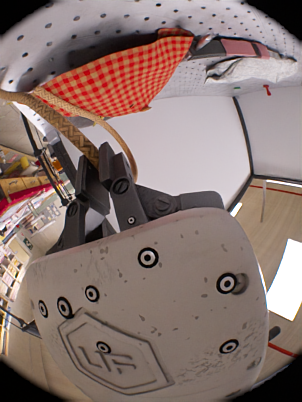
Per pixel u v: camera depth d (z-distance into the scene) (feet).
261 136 2.100
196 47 0.251
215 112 1.773
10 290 3.572
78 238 0.170
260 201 7.087
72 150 0.971
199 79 0.848
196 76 0.763
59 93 0.276
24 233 10.434
